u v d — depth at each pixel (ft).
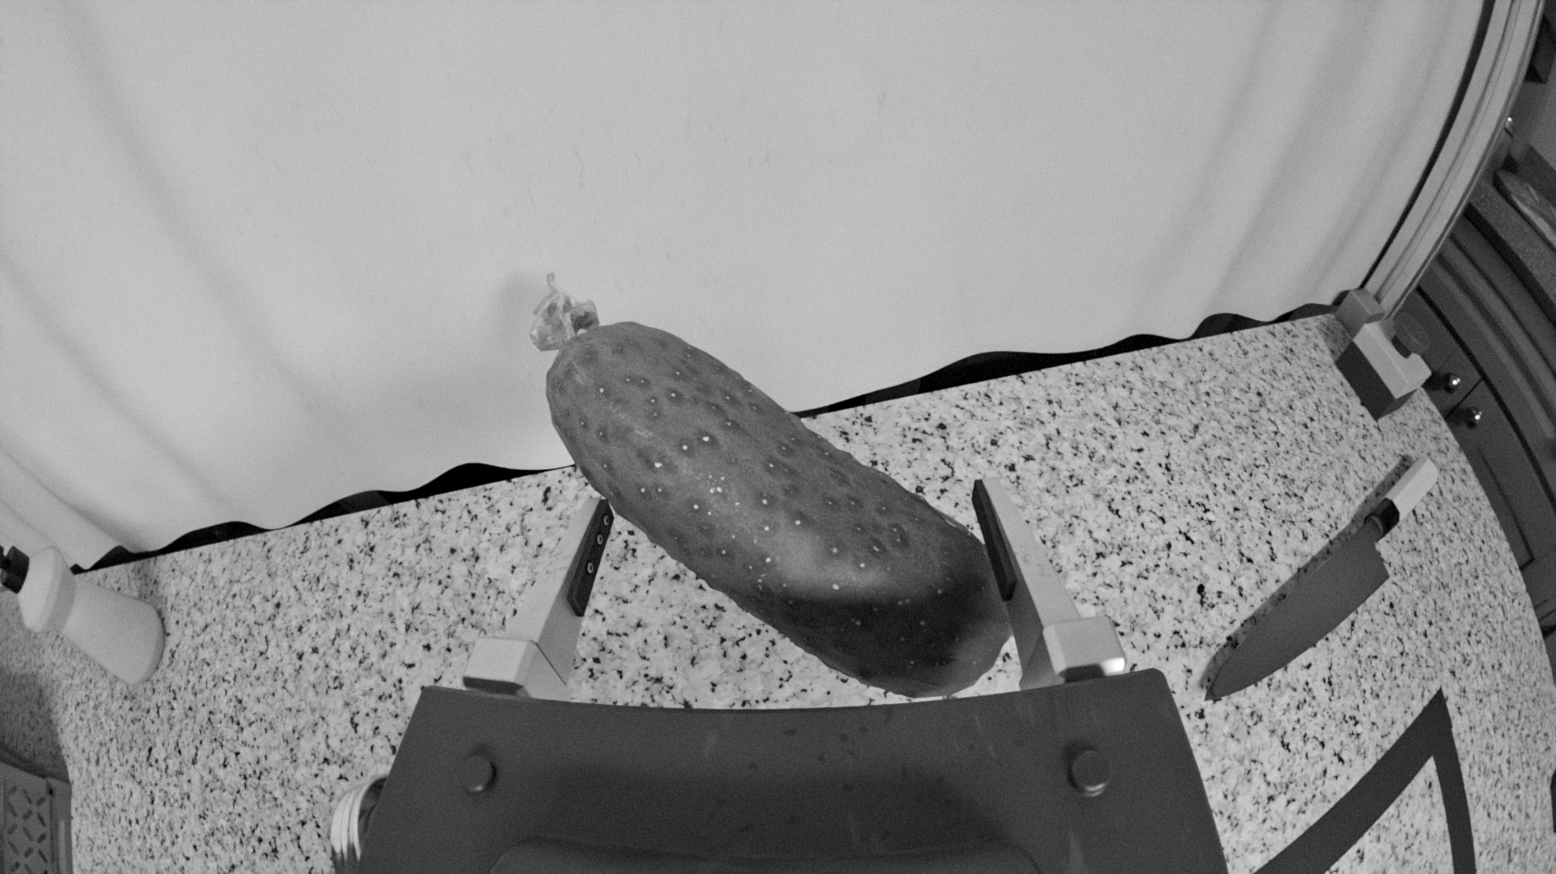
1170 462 1.025
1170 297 1.134
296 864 0.651
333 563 1.029
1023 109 0.725
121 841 0.563
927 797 0.204
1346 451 0.980
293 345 0.744
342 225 0.634
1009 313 1.134
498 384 0.920
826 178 0.759
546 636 0.347
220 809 0.687
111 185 0.425
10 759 0.430
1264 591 0.836
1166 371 1.163
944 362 1.198
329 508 2.378
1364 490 0.912
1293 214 0.965
